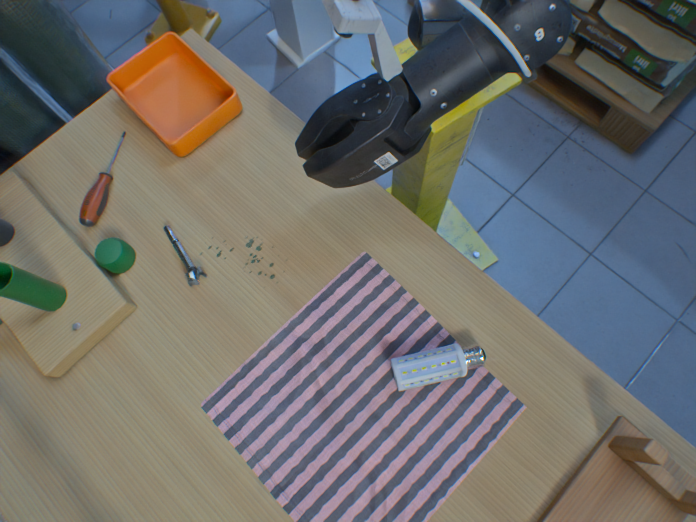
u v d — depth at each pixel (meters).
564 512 0.482
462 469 0.510
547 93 1.649
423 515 0.497
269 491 0.512
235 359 0.563
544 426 0.521
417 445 0.520
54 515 0.516
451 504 0.500
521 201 1.541
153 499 0.517
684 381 1.332
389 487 0.508
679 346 1.364
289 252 0.604
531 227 1.508
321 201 0.626
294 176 0.640
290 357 0.559
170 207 0.634
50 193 0.651
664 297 1.413
